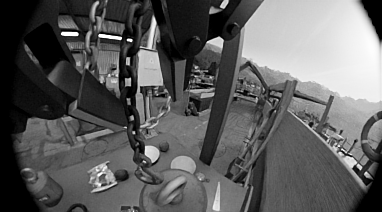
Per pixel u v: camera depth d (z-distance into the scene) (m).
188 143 1.530
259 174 0.361
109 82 2.136
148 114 1.388
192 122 2.305
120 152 0.314
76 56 1.144
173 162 0.346
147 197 0.103
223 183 0.281
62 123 0.435
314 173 0.066
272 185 0.186
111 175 0.193
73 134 0.714
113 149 0.935
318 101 0.297
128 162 0.284
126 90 0.057
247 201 0.176
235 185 0.269
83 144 0.707
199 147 1.470
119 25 1.248
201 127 2.135
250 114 3.619
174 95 0.050
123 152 0.321
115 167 0.234
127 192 0.169
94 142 0.861
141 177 0.102
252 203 0.222
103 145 0.907
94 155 0.682
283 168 0.187
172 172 0.175
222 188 0.259
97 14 0.644
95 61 0.053
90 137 0.873
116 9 0.763
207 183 0.280
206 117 2.731
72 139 0.583
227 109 0.300
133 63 0.060
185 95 5.131
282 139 0.298
